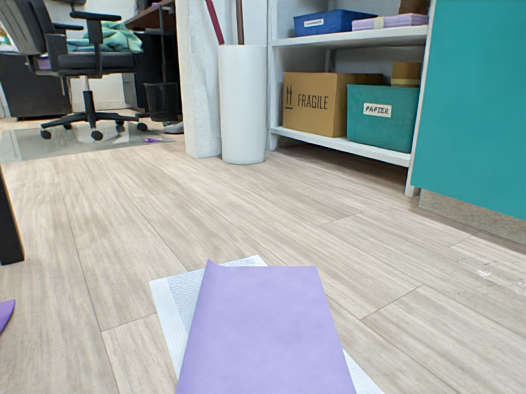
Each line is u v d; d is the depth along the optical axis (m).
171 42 3.104
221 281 0.654
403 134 1.155
